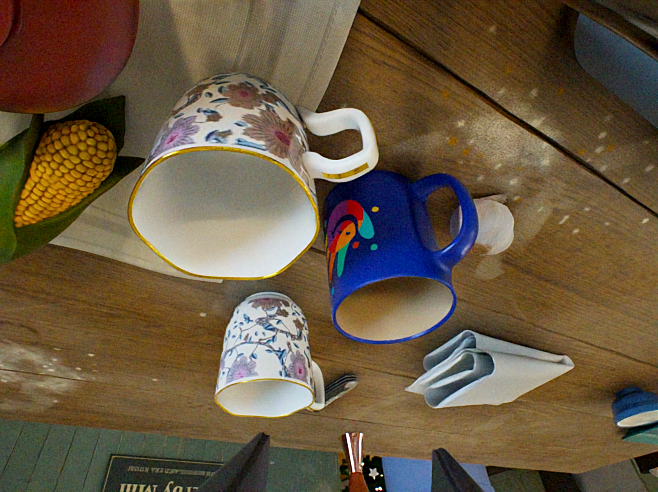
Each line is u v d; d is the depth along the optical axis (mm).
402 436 772
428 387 455
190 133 161
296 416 647
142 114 245
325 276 379
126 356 464
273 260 218
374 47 227
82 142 211
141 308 396
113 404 562
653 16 72
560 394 670
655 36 72
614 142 289
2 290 361
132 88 233
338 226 270
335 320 252
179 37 214
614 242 376
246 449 80
